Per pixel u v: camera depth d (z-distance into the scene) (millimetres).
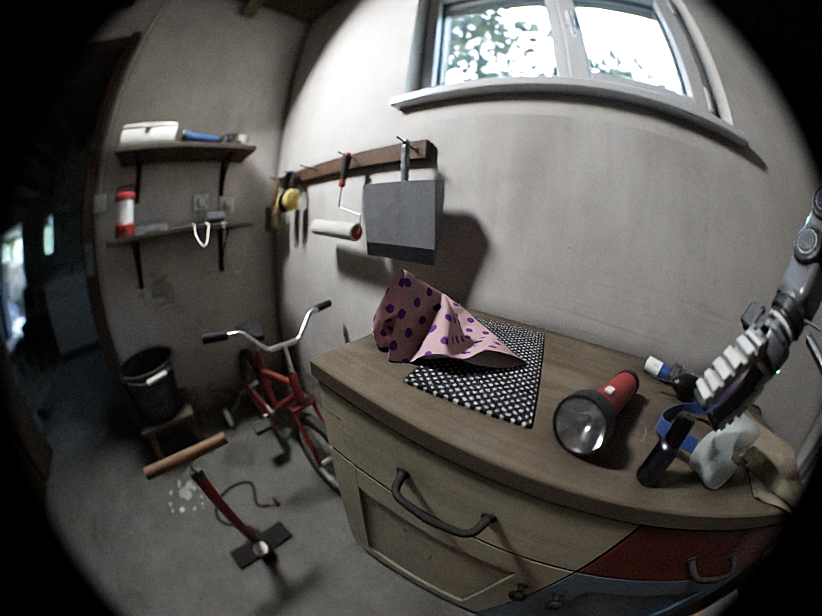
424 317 394
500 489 203
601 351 441
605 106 321
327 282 994
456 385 309
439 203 567
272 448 947
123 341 567
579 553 156
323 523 660
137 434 632
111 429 527
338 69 708
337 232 737
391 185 597
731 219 198
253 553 442
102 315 435
